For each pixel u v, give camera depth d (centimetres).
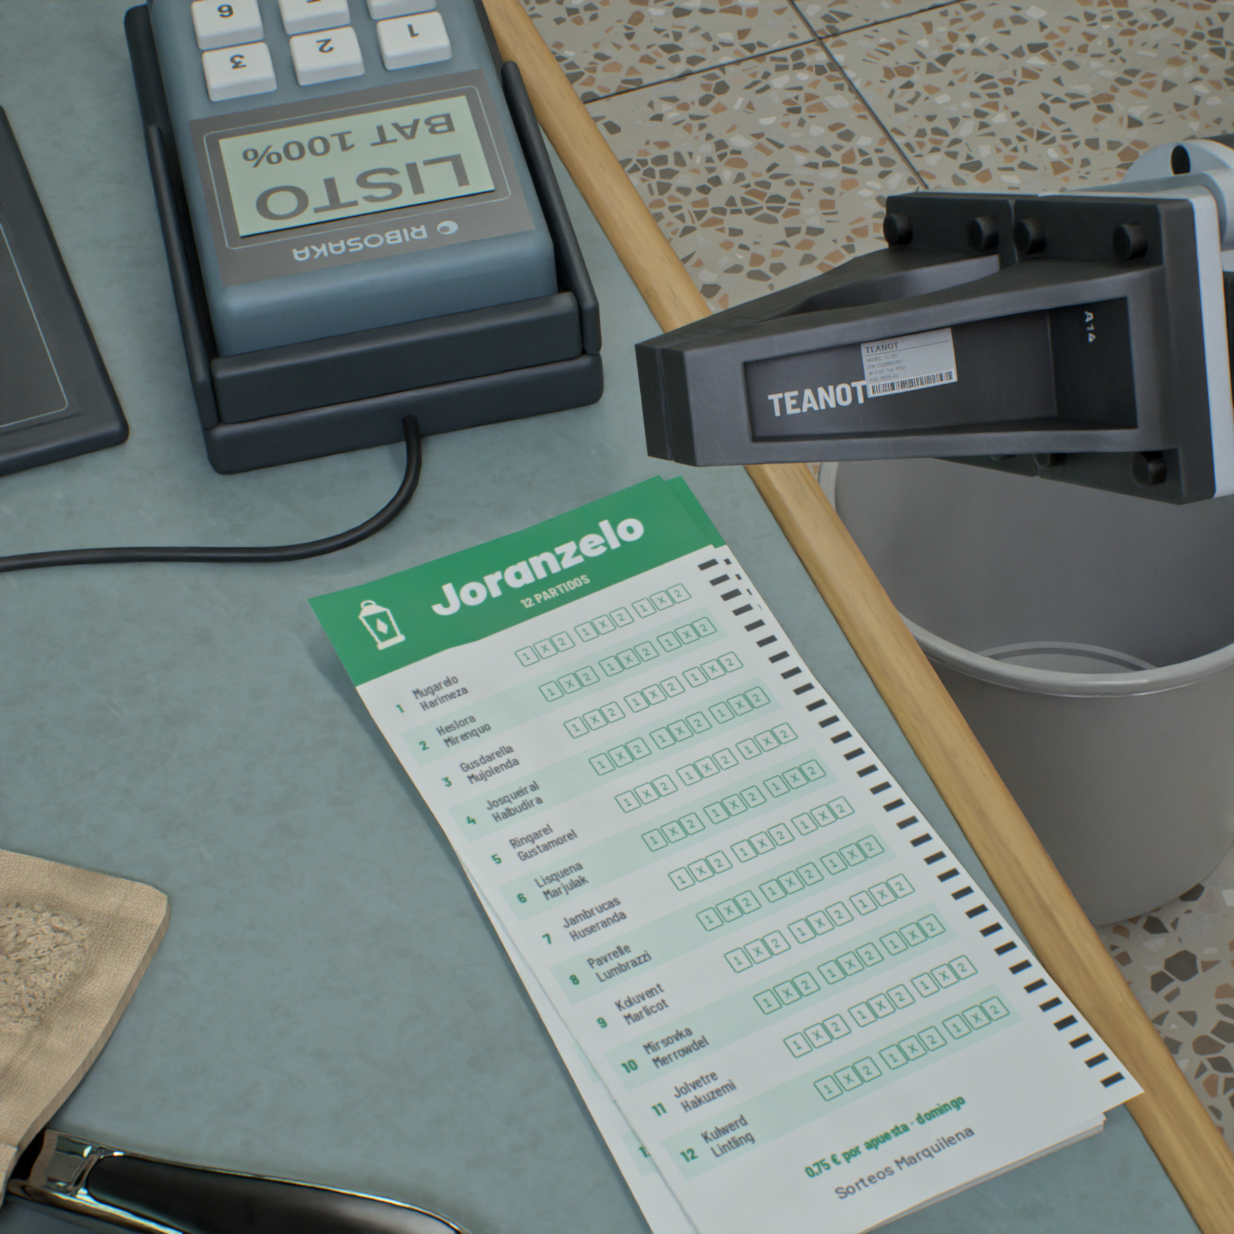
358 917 59.9
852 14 230.9
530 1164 55.8
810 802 60.8
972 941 58.3
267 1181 54.2
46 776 62.7
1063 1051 56.3
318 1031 58.0
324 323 67.1
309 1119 56.7
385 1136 56.3
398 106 70.4
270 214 67.8
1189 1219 54.3
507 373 68.3
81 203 75.6
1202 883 172.8
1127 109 221.5
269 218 67.7
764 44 228.9
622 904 59.3
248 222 67.7
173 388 70.7
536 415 69.5
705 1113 55.9
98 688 64.4
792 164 218.9
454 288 67.2
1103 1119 55.5
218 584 66.3
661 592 65.0
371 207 67.8
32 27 80.8
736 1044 56.9
